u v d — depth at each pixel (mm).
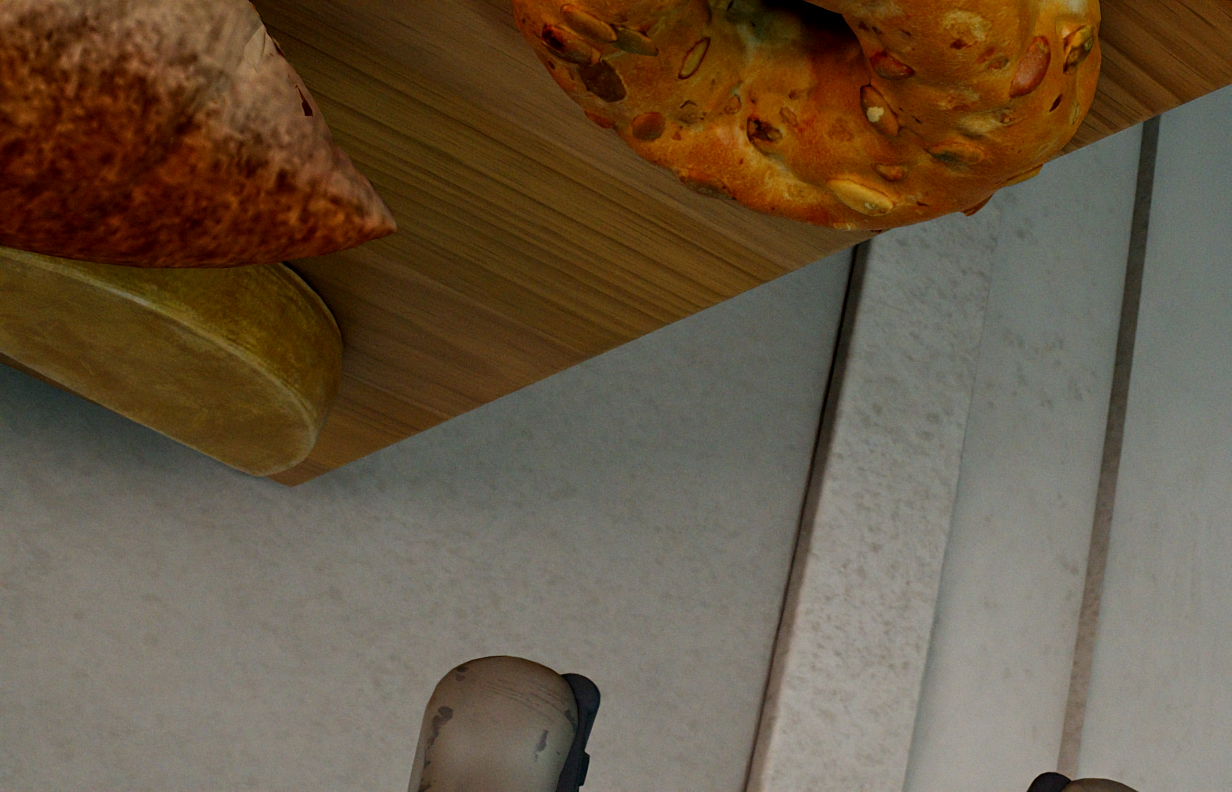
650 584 662
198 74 256
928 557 726
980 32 233
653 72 266
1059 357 818
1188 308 880
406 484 615
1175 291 877
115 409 443
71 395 554
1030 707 760
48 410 548
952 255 772
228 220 268
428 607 609
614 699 642
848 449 714
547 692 141
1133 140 885
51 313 393
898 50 240
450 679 141
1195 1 259
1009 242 816
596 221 362
